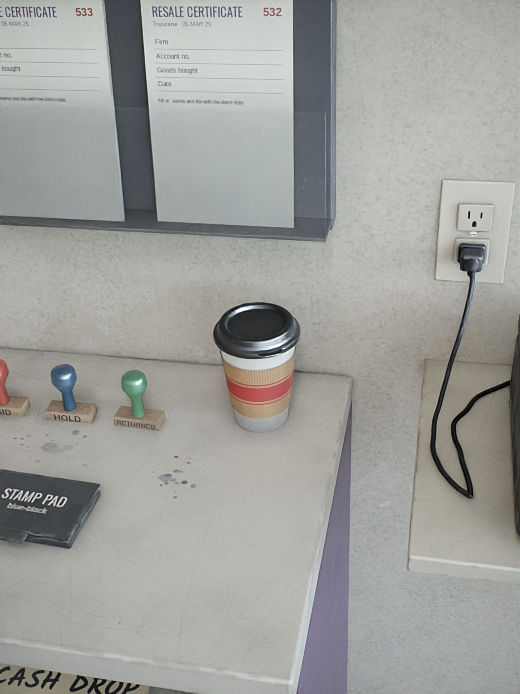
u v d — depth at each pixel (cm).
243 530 83.3
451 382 96.0
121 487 89.0
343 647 122.0
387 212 91.0
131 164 90.0
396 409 104.9
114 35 82.8
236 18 79.4
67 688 97.0
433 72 82.2
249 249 96.7
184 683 72.4
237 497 87.0
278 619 74.7
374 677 134.1
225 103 83.2
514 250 90.6
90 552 81.9
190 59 81.9
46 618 75.9
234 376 90.8
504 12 78.1
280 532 82.9
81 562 80.9
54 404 98.8
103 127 86.1
